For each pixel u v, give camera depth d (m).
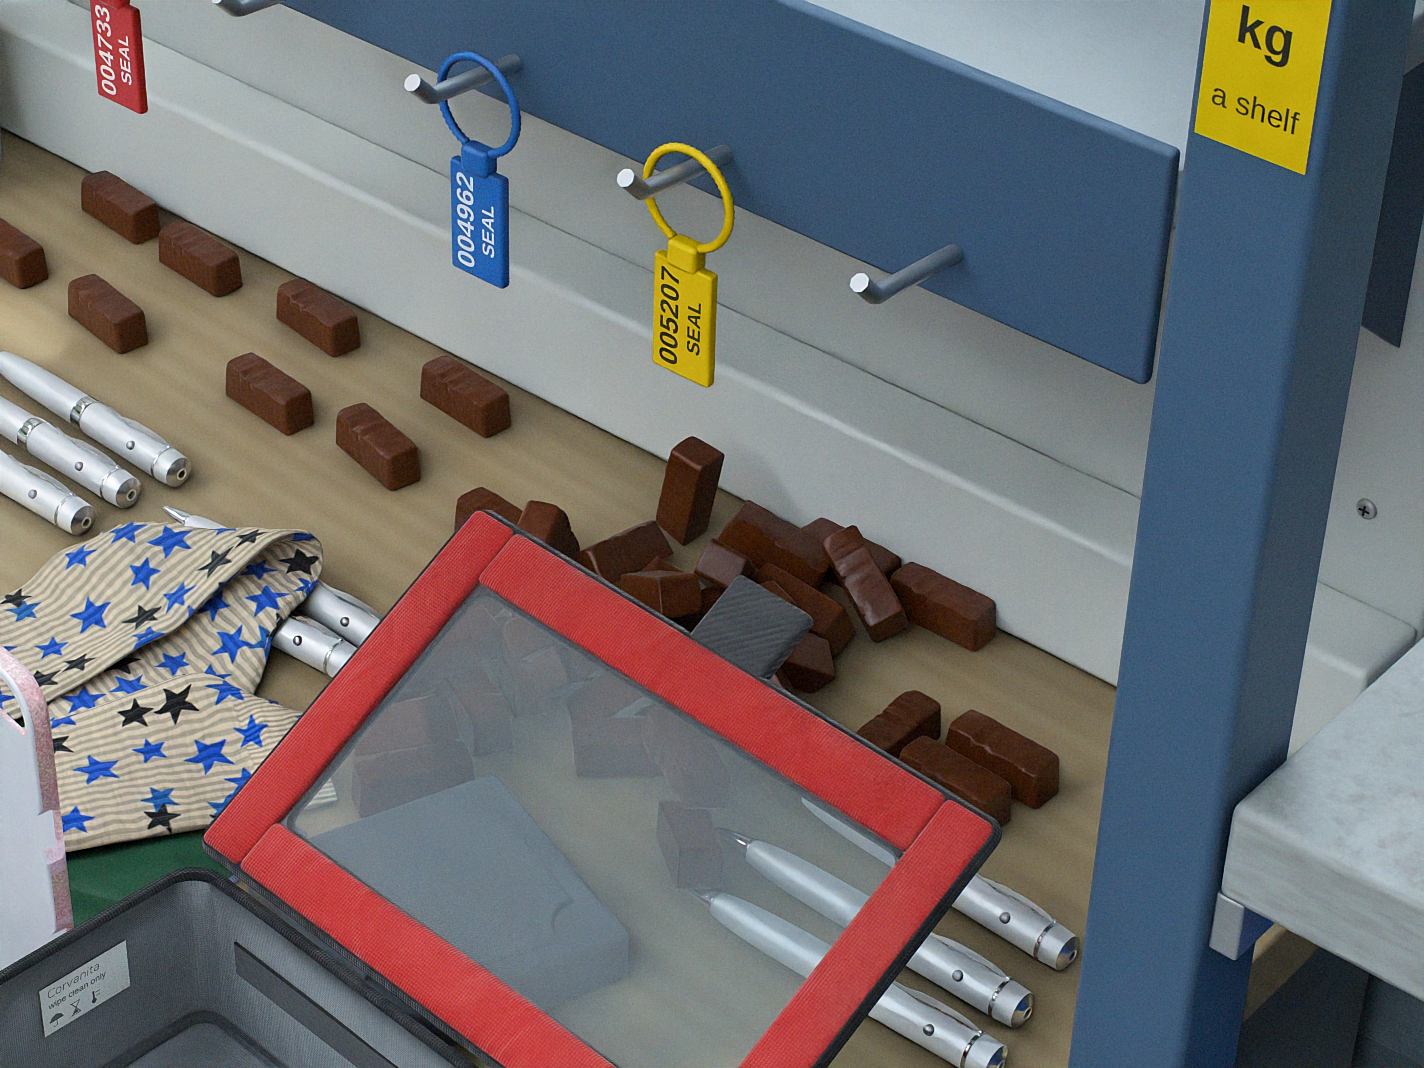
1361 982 1.306
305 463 1.367
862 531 1.310
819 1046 0.948
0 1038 1.024
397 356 1.437
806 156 1.001
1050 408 1.268
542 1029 0.980
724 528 1.298
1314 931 0.739
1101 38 0.981
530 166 1.407
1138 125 0.937
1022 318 0.972
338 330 1.429
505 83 1.049
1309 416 0.687
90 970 1.041
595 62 1.045
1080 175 0.932
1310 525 0.712
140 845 1.167
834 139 0.990
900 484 1.283
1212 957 0.773
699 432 1.349
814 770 0.995
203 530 1.283
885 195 0.986
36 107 1.563
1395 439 1.163
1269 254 0.659
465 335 1.423
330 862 1.038
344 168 1.446
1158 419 0.699
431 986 1.001
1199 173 0.662
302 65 1.480
